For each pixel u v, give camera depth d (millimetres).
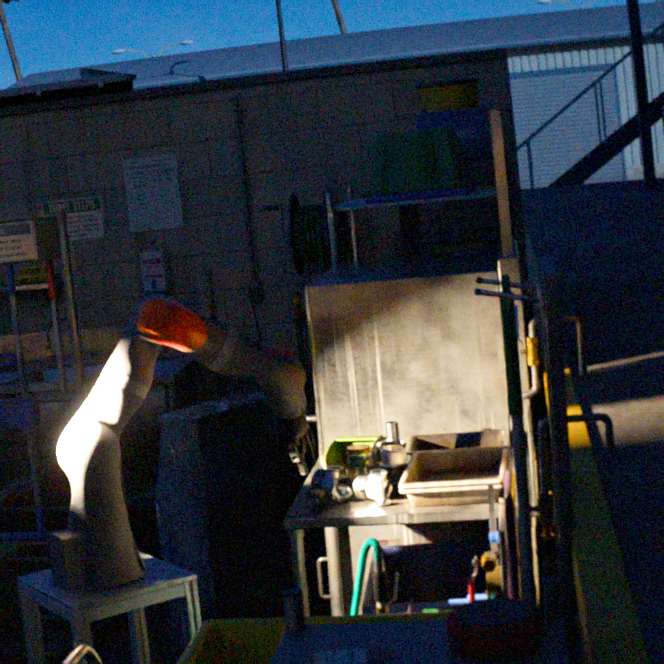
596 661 1905
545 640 1983
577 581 2371
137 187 7299
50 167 7413
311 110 7010
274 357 3750
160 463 5914
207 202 7217
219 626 2732
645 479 2892
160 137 7234
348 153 6992
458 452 4032
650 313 5427
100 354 7415
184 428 5793
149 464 7500
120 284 7402
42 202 7447
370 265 5000
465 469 4015
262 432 6035
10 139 7450
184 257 7290
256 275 7204
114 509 3673
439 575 4334
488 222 6856
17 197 7485
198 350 3703
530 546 2883
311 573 6085
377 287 4393
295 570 3795
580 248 8786
